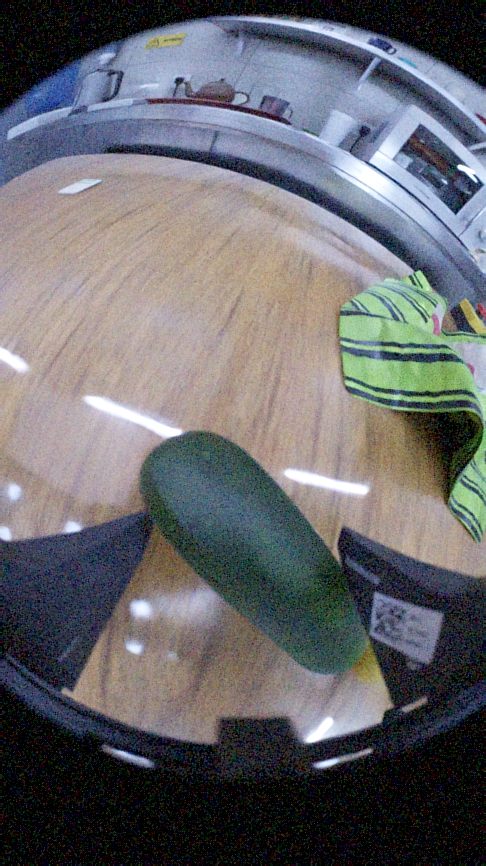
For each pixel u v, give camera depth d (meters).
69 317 0.111
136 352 0.119
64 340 0.105
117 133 0.241
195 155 0.332
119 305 0.126
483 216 0.306
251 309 0.161
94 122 0.172
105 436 0.098
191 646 0.068
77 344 0.108
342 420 0.150
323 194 0.397
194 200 0.211
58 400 0.094
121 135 0.250
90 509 0.082
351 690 0.066
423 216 0.319
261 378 0.141
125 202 0.174
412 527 0.137
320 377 0.158
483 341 0.221
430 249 0.417
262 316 0.162
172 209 0.189
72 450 0.089
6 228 0.108
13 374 0.086
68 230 0.135
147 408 0.111
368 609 0.052
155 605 0.074
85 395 0.100
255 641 0.078
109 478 0.091
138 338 0.123
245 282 0.171
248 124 0.240
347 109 0.350
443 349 0.138
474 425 0.147
